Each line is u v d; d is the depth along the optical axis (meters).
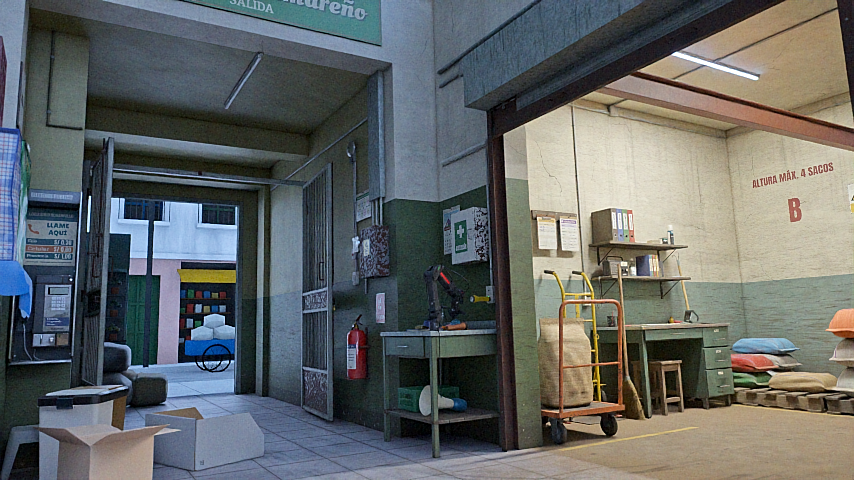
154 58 4.722
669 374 5.761
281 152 6.497
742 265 6.860
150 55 4.670
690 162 6.708
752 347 6.171
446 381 4.654
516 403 3.960
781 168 6.531
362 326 5.183
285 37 4.485
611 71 3.280
